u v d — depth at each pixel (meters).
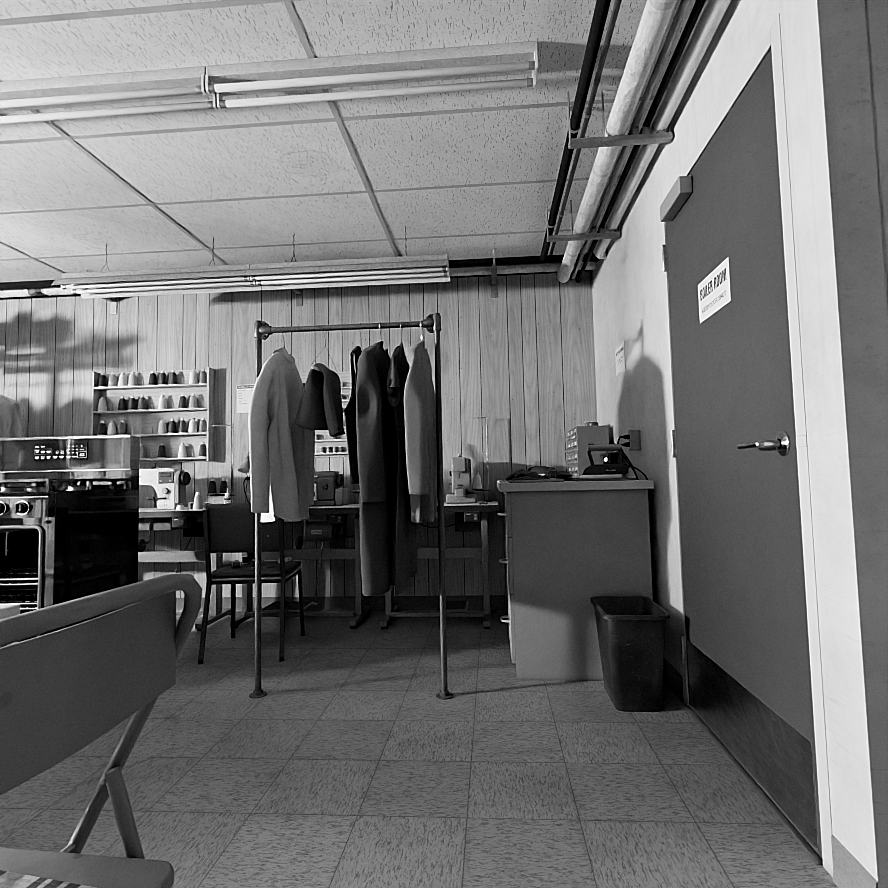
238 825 1.525
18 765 0.520
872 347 1.197
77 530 2.559
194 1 1.799
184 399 4.133
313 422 2.438
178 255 3.794
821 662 1.305
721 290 1.809
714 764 1.788
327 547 4.048
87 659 0.600
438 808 1.583
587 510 2.590
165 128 2.438
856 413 1.191
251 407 2.247
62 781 1.772
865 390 1.193
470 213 3.282
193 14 1.847
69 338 4.296
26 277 4.126
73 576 2.526
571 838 1.439
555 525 2.596
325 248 3.731
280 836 1.474
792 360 1.391
